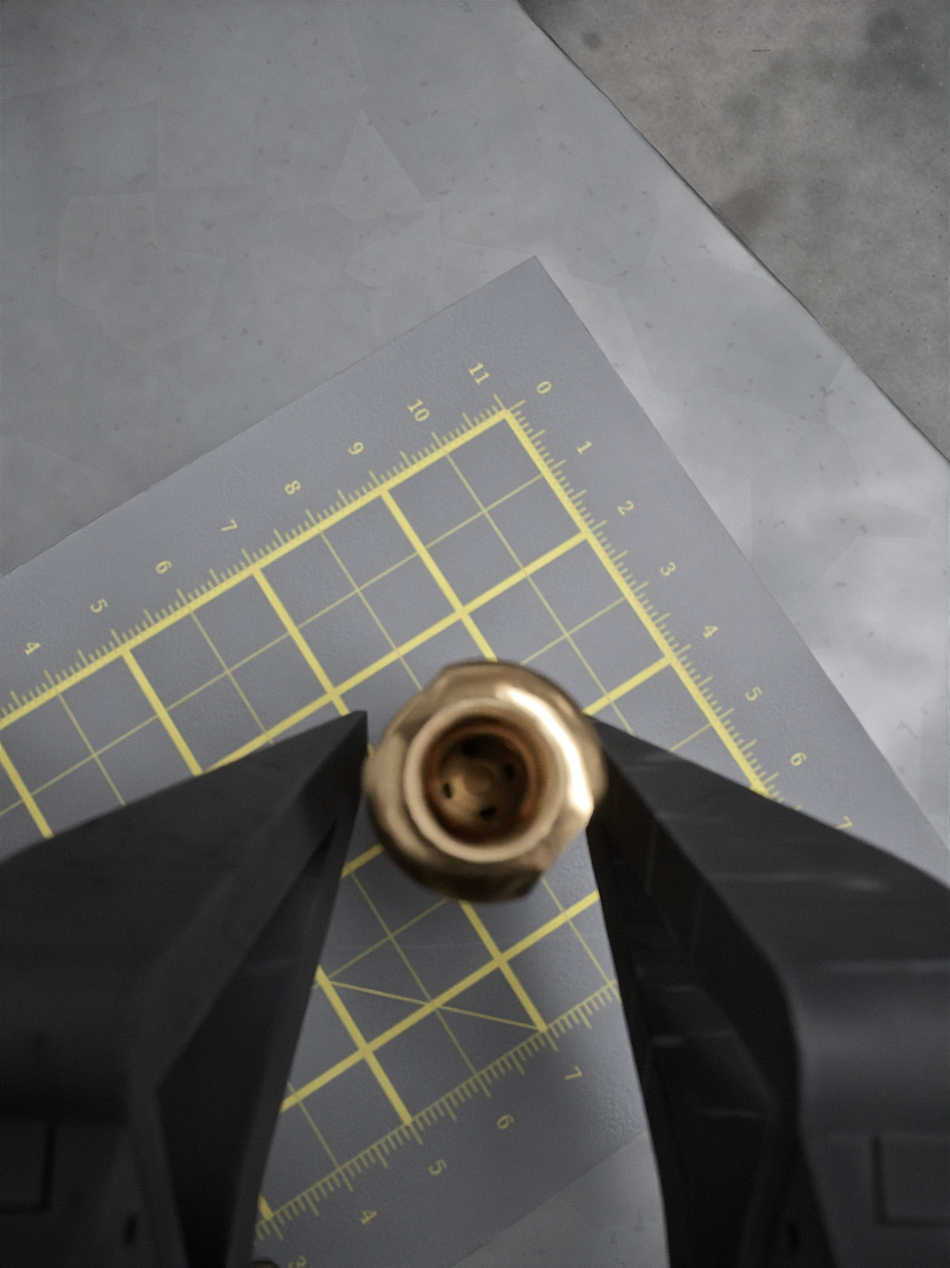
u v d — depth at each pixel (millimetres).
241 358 186
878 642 180
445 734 100
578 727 93
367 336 187
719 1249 95
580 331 183
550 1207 166
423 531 177
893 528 183
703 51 1190
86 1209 64
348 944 167
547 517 178
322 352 186
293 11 196
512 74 195
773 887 85
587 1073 165
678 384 186
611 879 124
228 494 178
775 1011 72
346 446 180
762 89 1183
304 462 179
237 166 191
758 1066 76
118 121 192
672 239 190
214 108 193
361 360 182
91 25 195
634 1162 167
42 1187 65
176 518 177
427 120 193
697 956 90
